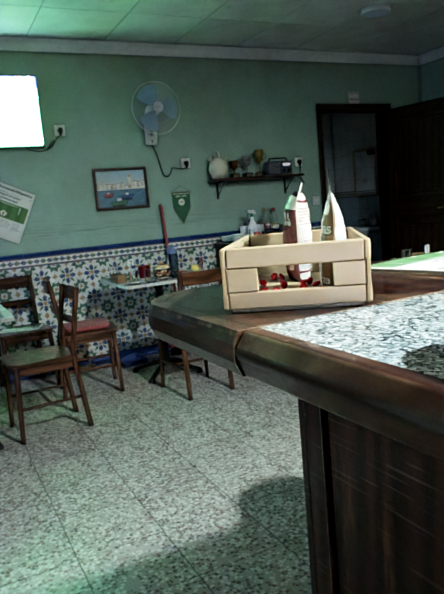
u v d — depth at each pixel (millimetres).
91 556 2128
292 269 995
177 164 5091
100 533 2278
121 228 4919
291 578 1902
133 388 4165
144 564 2050
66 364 3380
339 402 526
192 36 4766
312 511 1019
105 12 4034
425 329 618
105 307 4918
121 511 2435
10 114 4385
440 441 421
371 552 899
